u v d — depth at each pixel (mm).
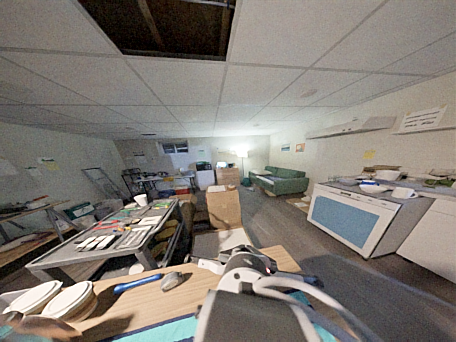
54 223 1244
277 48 604
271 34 531
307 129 2243
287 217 1721
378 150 1359
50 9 399
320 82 937
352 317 64
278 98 1173
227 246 1106
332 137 1826
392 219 778
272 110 1500
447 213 721
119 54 581
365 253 932
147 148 3079
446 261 750
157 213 813
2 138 1316
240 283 82
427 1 443
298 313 55
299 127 2422
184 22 718
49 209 1211
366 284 826
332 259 1027
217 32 707
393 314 672
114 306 362
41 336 231
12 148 1372
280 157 3228
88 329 315
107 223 703
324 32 536
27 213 1047
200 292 385
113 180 2701
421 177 1105
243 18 461
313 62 717
